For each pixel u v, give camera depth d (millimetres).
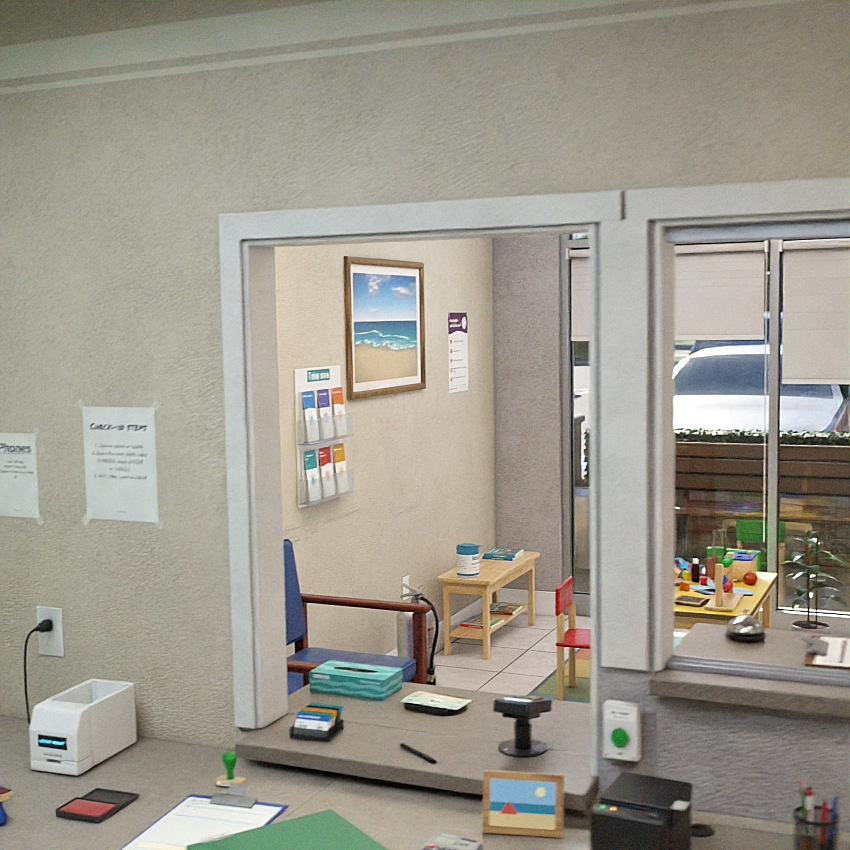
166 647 2948
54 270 2982
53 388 3017
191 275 2821
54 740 2739
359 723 2888
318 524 5194
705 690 2365
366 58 2590
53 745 2742
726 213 2302
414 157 2566
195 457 2863
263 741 2773
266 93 2696
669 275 2437
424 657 4641
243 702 2854
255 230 2724
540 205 2449
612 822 2174
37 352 3027
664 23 2330
